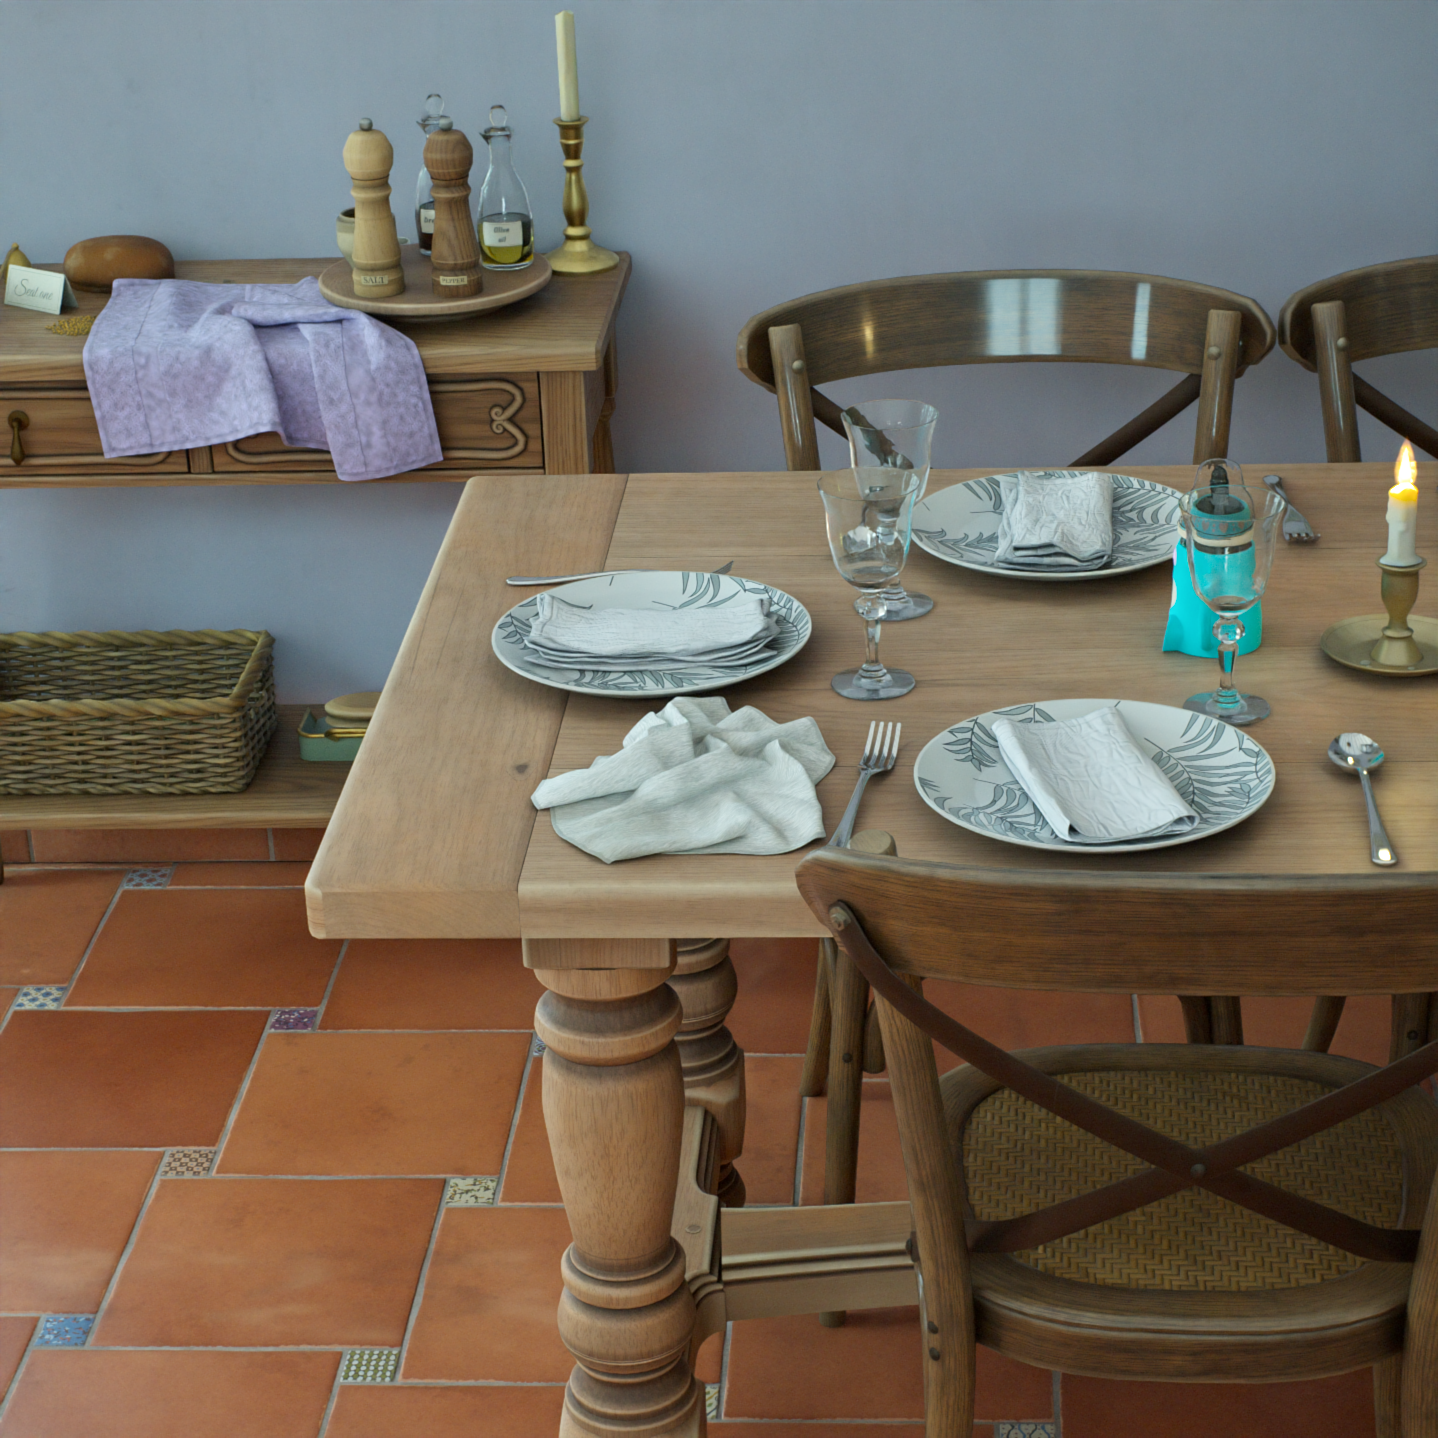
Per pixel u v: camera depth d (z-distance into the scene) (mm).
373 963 3911
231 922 4026
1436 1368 2375
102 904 4085
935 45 3701
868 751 2539
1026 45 3694
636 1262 2633
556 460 3537
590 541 3005
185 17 3746
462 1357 3153
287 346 3490
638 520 3052
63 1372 3158
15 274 3691
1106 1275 2424
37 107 3801
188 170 3819
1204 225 3763
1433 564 2868
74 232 3859
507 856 2404
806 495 3096
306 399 3509
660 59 3728
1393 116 3698
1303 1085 2666
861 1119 3532
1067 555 2865
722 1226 3006
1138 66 3695
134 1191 3457
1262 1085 2667
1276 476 3079
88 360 3500
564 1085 2562
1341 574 2854
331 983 3872
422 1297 3253
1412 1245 2372
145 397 3509
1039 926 2095
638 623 2742
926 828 2419
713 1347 3152
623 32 3719
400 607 4025
